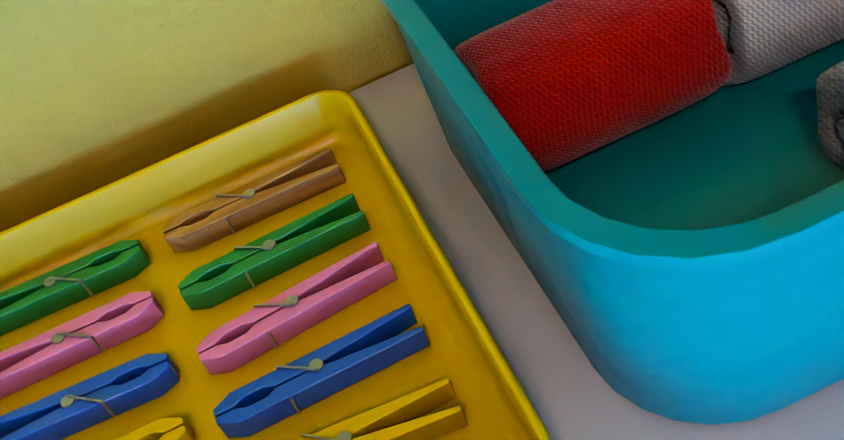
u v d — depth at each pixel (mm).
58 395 347
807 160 349
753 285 232
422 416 317
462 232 371
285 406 325
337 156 411
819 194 218
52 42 381
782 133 361
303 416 328
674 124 377
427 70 336
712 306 238
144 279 390
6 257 395
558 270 279
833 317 258
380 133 420
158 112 418
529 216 281
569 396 314
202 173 404
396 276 359
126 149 424
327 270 356
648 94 345
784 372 270
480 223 372
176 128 426
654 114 352
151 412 345
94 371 364
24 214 426
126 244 391
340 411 326
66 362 365
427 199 387
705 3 344
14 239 391
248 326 349
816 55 383
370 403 325
